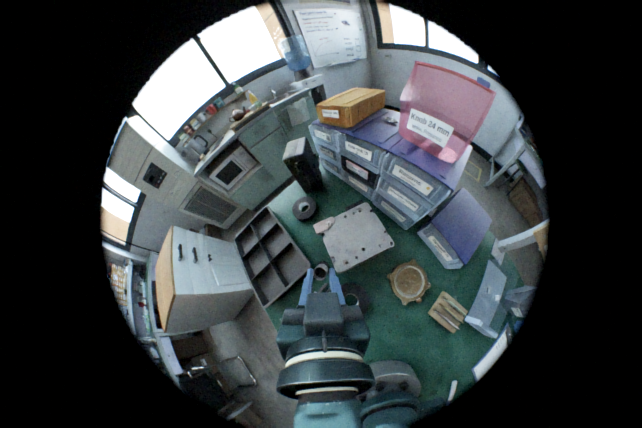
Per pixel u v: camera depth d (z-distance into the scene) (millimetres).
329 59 901
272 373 636
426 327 155
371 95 174
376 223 222
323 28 488
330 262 264
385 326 182
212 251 910
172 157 586
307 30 473
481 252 167
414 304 183
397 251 235
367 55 996
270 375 625
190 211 968
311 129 269
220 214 1301
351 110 173
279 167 1229
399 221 257
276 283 270
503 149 539
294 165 252
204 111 665
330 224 241
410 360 132
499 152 609
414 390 70
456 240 165
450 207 190
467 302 141
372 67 1201
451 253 190
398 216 233
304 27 426
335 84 1253
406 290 187
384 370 120
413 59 686
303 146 236
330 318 72
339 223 242
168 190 670
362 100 170
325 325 69
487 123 565
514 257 407
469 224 164
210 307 611
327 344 58
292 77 929
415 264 201
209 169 966
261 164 1086
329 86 1241
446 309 142
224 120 868
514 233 477
